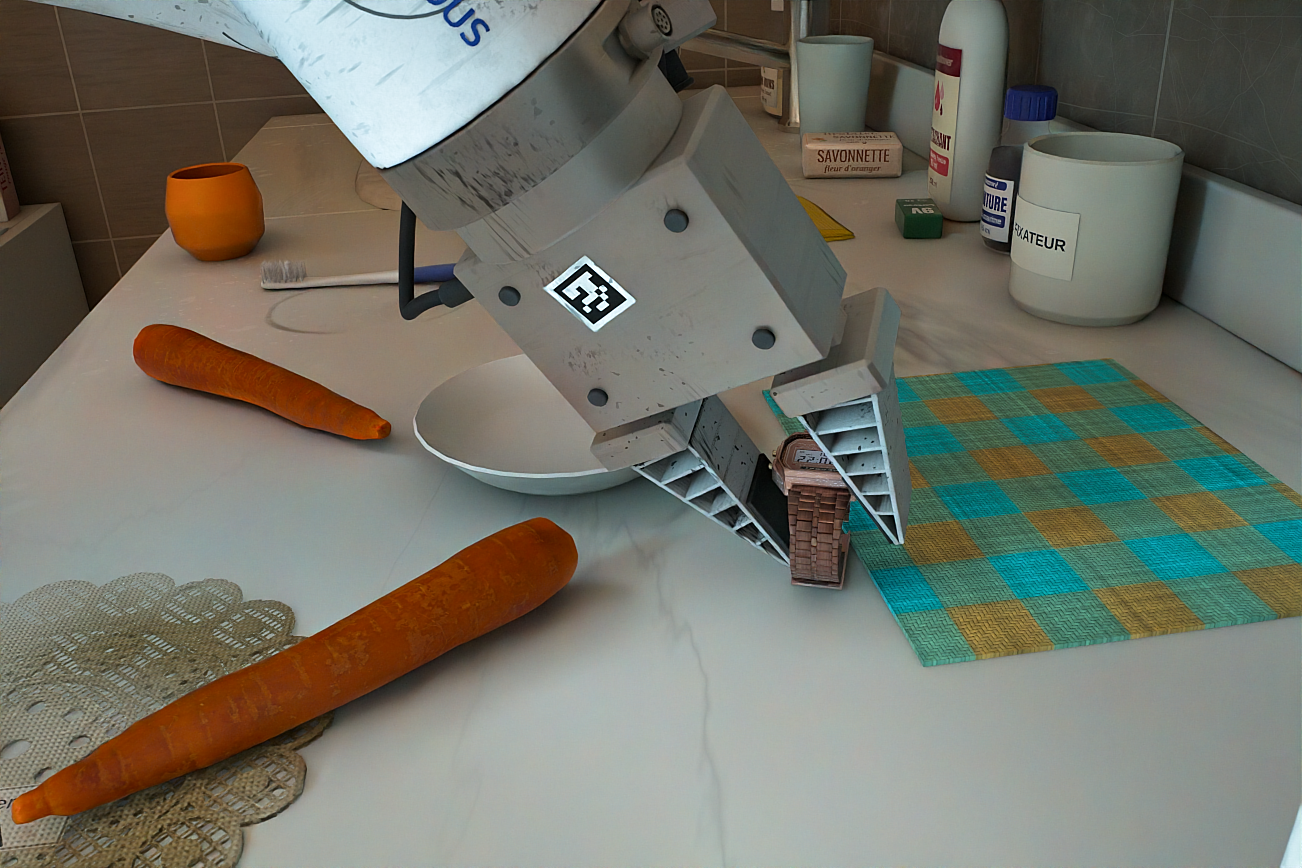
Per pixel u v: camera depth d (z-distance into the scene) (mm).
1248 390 488
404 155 249
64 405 521
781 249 278
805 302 281
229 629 352
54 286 1214
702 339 292
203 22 288
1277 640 327
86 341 599
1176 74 599
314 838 271
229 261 727
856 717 304
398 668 313
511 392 491
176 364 516
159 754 278
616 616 352
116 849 267
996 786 279
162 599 366
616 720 307
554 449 449
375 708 315
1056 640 329
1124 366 517
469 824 274
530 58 235
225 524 413
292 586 374
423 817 276
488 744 300
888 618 345
